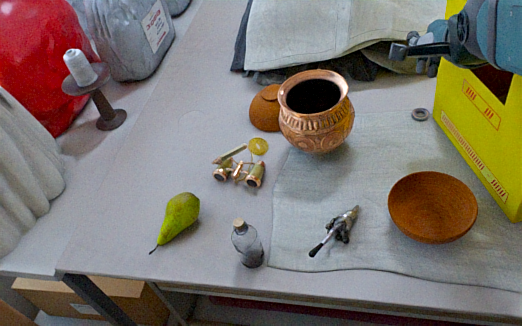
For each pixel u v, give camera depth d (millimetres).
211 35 1154
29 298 1272
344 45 840
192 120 921
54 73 983
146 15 1074
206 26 1195
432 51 486
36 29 953
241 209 729
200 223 726
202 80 1017
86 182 899
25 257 793
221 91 971
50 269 762
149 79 1123
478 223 622
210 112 927
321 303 865
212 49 1104
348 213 658
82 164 942
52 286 1202
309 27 870
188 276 660
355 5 826
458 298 557
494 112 575
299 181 744
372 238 639
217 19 1209
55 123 999
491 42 355
